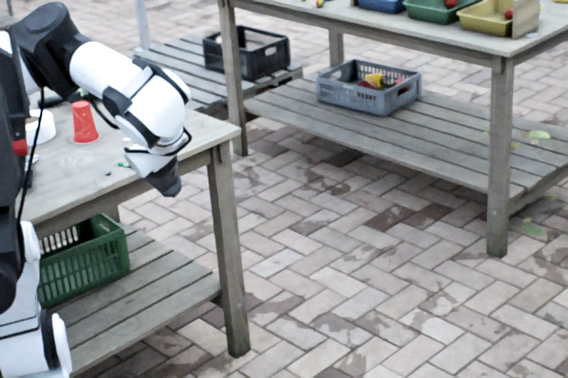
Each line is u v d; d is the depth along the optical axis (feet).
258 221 13.219
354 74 15.437
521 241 12.236
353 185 13.991
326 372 10.146
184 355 10.592
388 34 11.973
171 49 18.763
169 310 9.906
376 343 10.531
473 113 14.003
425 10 11.665
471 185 12.019
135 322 9.755
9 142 5.834
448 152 12.884
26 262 7.002
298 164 14.756
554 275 11.485
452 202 13.300
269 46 16.858
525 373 9.893
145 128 5.633
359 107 14.337
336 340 10.641
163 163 6.628
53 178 8.665
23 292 6.961
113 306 10.051
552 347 10.245
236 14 22.216
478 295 11.218
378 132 13.645
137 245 11.172
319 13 12.557
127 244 11.210
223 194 9.610
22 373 7.367
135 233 11.435
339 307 11.211
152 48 18.906
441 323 10.773
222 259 9.928
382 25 11.818
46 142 9.421
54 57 6.121
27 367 7.318
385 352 10.375
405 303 11.179
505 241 11.839
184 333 10.961
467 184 12.062
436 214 13.033
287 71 17.329
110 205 8.699
